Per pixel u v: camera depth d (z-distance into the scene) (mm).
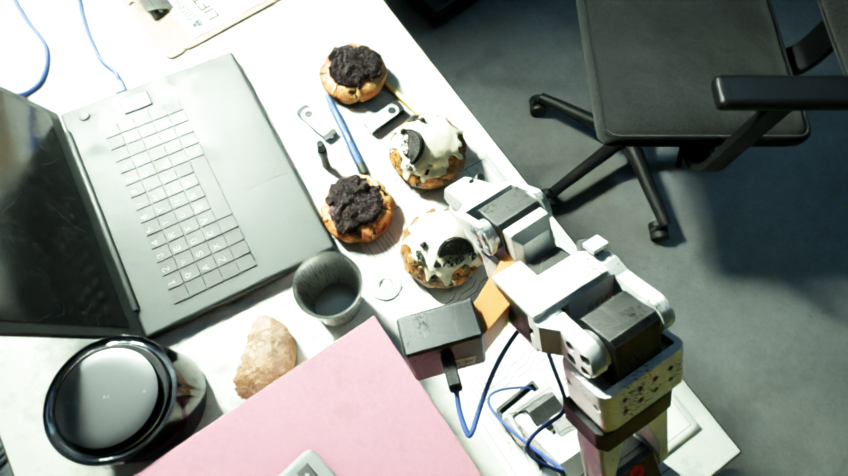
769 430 1286
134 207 621
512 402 531
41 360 570
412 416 494
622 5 1145
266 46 734
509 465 552
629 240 1452
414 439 487
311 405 494
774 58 1113
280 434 484
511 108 1593
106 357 484
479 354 280
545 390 473
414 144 623
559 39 1697
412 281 620
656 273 1420
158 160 643
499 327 284
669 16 1134
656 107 1048
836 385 1334
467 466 481
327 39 743
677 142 1050
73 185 605
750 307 1398
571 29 1714
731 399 1309
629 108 1050
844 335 1381
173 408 479
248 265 600
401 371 509
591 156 1427
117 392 473
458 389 260
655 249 1446
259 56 727
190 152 649
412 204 656
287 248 611
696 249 1451
